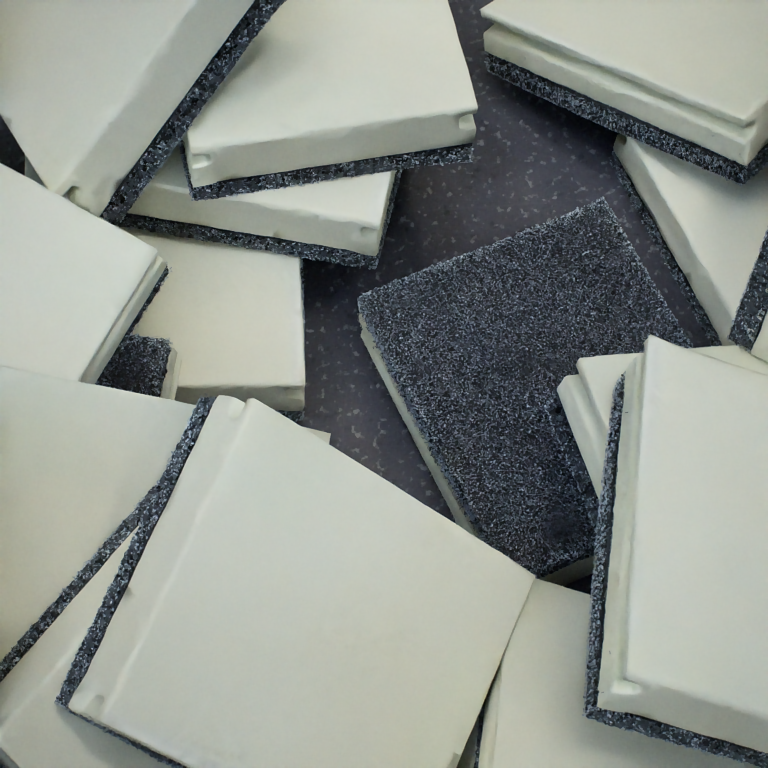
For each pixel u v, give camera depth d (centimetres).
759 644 52.3
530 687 56.2
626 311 65.4
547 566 61.1
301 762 53.1
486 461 62.7
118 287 58.2
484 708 57.5
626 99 67.1
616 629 52.3
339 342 67.5
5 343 58.1
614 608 52.8
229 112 61.7
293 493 52.7
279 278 65.5
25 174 67.1
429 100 62.2
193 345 64.3
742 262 66.3
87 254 58.5
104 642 51.4
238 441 51.6
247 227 64.6
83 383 54.9
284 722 52.7
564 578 62.9
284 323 64.7
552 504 62.0
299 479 52.8
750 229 66.9
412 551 55.0
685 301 68.6
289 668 52.7
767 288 63.6
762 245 58.7
